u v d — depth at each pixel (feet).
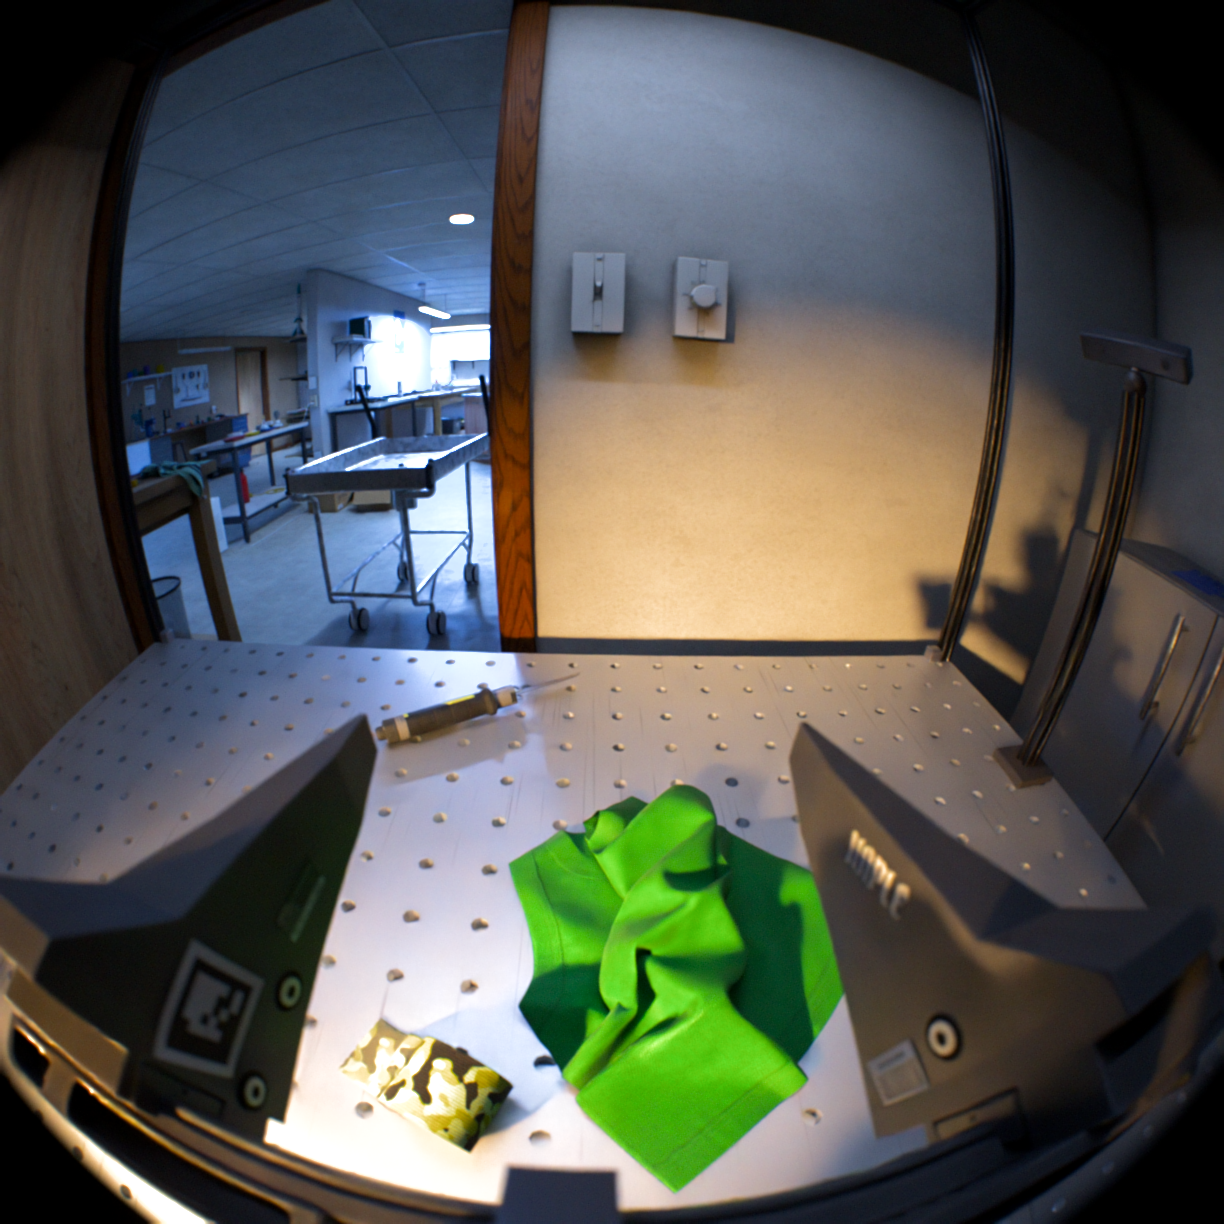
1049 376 2.250
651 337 2.250
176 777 1.353
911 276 2.070
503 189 1.865
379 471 5.708
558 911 1.094
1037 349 2.184
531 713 1.837
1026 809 1.315
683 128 1.761
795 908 1.108
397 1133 0.573
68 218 1.217
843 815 0.254
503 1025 0.838
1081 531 2.208
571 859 1.258
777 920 1.080
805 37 1.419
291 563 10.005
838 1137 0.570
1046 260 1.914
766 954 0.995
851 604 2.882
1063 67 1.039
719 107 1.696
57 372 1.698
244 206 6.001
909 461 2.517
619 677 2.068
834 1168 0.507
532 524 2.631
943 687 2.008
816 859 0.280
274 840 0.207
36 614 1.835
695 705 1.909
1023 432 2.418
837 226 1.977
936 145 1.679
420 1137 0.576
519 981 0.940
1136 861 1.516
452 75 3.626
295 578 9.253
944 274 2.047
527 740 1.702
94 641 2.391
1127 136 1.187
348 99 3.634
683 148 1.815
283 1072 0.171
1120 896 0.894
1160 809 1.443
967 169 1.723
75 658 2.197
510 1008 0.877
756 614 2.889
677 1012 0.821
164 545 11.467
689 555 2.729
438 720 1.664
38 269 1.182
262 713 1.706
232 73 2.139
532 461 2.493
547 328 2.216
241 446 10.582
